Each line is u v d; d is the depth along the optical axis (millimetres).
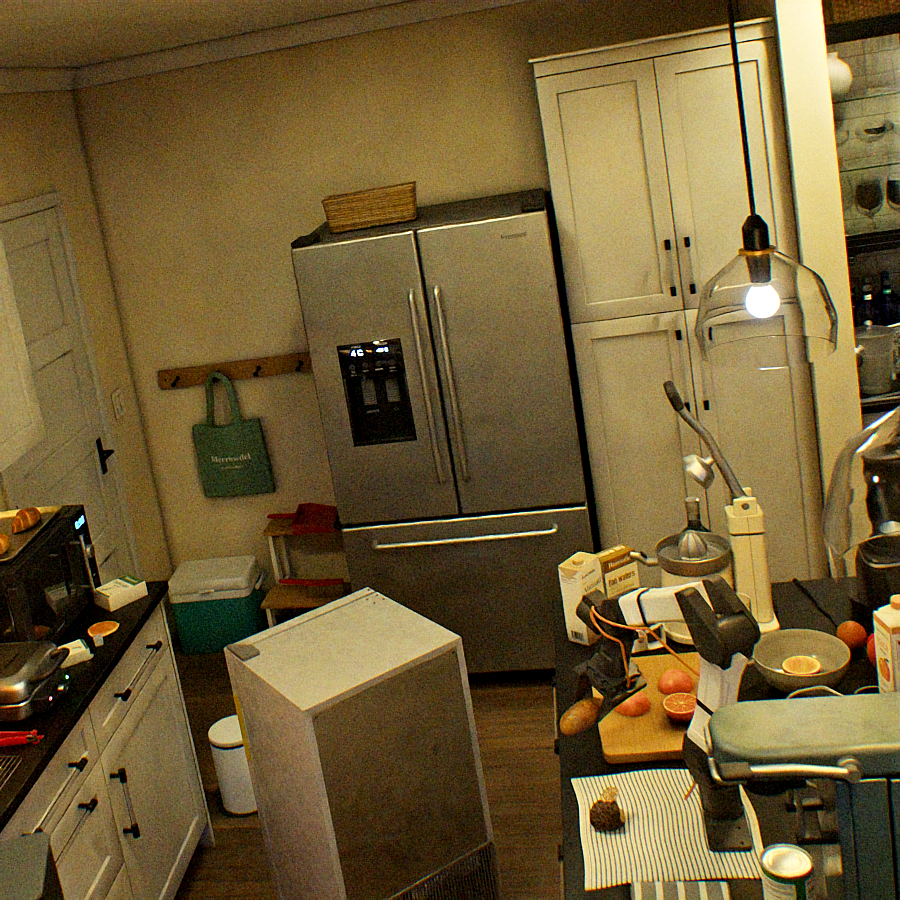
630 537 4079
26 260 4201
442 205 4473
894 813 1361
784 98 3638
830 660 2278
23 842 1378
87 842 2724
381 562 4136
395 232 3890
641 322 3908
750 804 1933
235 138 4704
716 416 3926
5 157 4114
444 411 4018
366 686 2724
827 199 3654
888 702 1430
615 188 3842
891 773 1354
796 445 3888
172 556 5166
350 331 3981
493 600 4074
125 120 4788
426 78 4491
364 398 4113
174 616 4861
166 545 5138
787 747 1382
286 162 4679
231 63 4643
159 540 5063
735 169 3747
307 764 2698
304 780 2742
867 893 1389
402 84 4515
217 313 4878
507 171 4498
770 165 3715
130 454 4876
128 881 2897
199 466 5045
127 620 3164
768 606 2474
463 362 3918
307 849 2842
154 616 3322
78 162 4762
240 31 4408
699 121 3740
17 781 2434
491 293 3849
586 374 3985
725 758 1412
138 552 4811
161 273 4895
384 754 2763
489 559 4046
